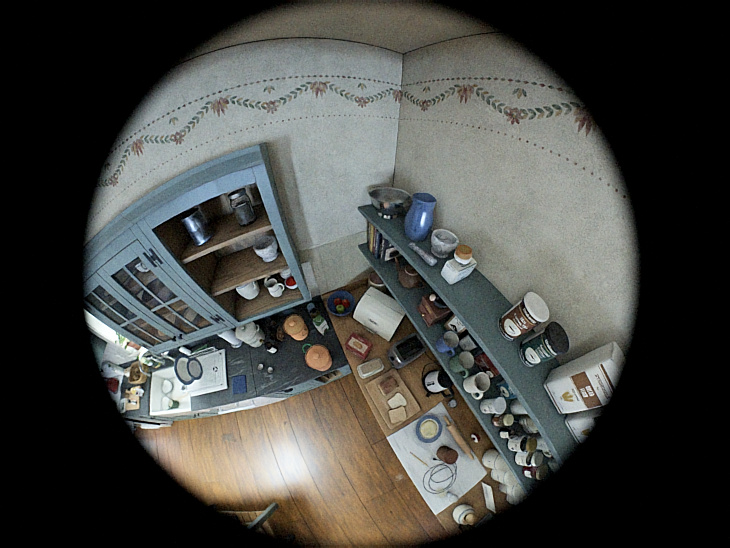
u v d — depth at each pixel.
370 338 1.229
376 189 0.884
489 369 0.539
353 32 0.245
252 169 0.359
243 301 0.830
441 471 0.539
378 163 0.824
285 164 0.627
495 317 0.459
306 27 0.188
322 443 1.216
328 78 0.417
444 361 0.643
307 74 0.376
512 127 0.273
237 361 1.026
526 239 0.385
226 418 1.217
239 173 0.346
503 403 0.403
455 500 0.332
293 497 0.719
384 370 1.058
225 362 0.994
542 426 0.190
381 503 0.727
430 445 0.678
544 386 0.265
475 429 0.696
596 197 0.143
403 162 0.797
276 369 1.028
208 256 0.641
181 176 0.236
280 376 0.996
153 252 0.305
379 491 0.835
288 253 0.618
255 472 0.845
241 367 0.999
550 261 0.323
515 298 0.475
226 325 0.704
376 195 0.904
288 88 0.393
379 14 0.146
